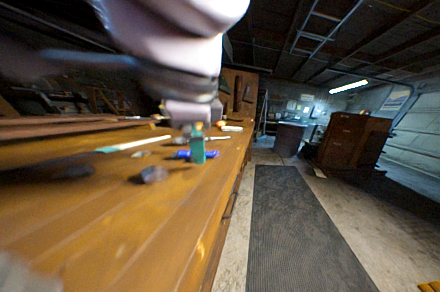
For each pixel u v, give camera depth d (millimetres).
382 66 1944
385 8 1081
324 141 1666
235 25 1459
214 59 93
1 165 150
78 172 136
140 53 67
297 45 1644
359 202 1063
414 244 730
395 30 1308
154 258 79
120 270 72
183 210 117
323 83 3327
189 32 73
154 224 101
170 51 72
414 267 606
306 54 2017
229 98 1163
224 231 565
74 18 1786
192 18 59
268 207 881
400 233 795
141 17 59
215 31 73
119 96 1833
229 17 64
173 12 56
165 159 216
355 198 1113
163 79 79
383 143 1713
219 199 141
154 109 3373
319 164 1754
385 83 2885
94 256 77
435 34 1207
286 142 1918
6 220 91
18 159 166
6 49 52
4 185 121
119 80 2921
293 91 3533
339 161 1765
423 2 951
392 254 657
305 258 588
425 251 695
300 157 2079
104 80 2888
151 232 94
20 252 74
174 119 104
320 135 2093
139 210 112
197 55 83
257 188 1086
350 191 1219
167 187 146
